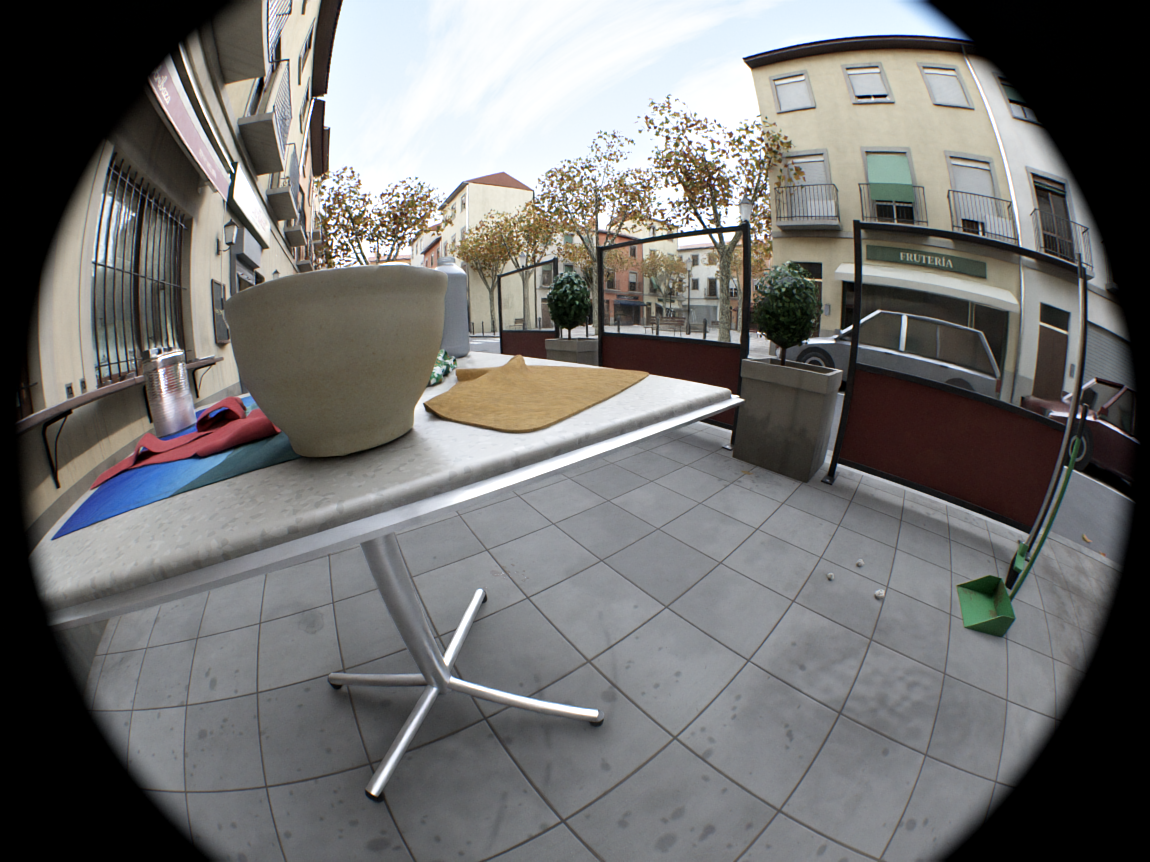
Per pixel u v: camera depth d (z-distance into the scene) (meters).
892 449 1.318
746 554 1.135
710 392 0.334
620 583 1.049
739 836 0.290
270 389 0.136
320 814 0.263
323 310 0.130
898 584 0.821
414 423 0.249
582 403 0.283
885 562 0.943
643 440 0.241
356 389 0.160
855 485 1.538
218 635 0.592
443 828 0.327
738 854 0.252
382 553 0.456
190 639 0.518
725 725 0.551
